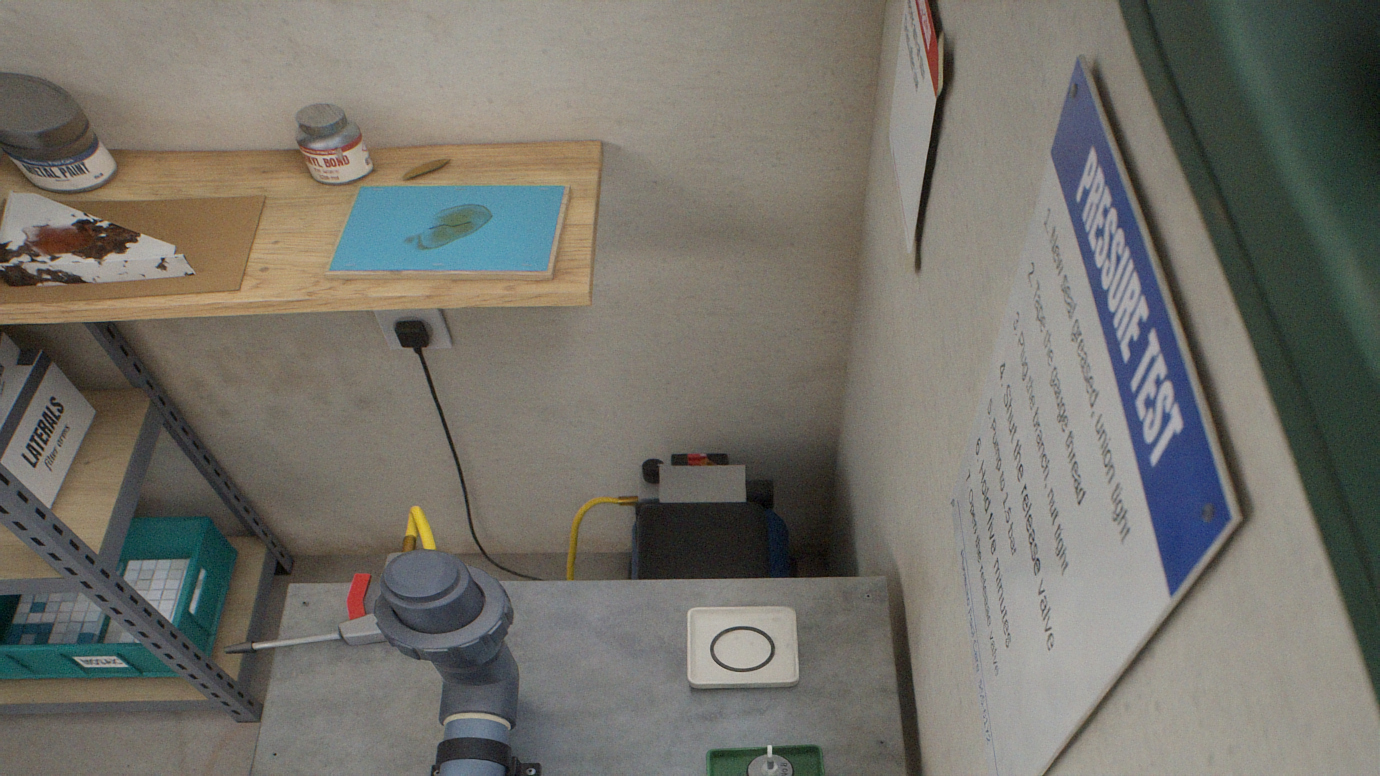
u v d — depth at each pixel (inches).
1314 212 8.89
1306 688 12.13
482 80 43.83
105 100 44.35
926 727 37.81
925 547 37.02
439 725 38.70
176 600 71.90
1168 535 15.08
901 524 42.46
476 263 42.18
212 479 69.20
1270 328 9.76
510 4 40.86
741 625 40.87
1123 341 16.57
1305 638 12.12
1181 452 14.55
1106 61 17.37
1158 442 15.34
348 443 67.16
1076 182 18.35
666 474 60.09
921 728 38.91
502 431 66.56
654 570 55.23
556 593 41.49
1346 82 9.70
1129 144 16.62
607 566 79.68
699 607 40.61
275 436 66.19
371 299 41.99
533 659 40.08
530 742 38.47
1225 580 14.09
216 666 66.99
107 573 55.23
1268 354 9.79
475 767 34.85
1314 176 9.06
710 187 49.81
